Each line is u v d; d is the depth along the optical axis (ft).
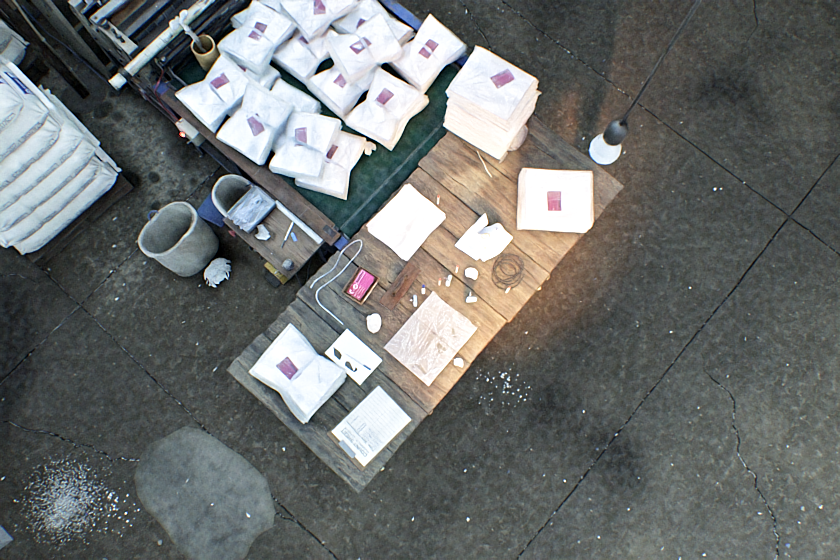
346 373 10.274
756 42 14.600
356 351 10.345
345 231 11.048
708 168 13.908
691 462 12.513
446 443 12.621
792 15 14.754
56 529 12.298
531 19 14.769
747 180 13.840
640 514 12.300
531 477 12.466
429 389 10.202
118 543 12.234
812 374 12.887
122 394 12.875
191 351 13.064
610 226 13.621
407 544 12.201
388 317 10.470
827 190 13.778
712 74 14.423
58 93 14.407
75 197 12.758
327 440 10.030
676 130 14.116
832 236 13.543
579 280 13.356
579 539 12.204
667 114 14.205
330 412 10.128
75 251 13.562
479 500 12.375
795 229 13.582
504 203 10.908
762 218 13.642
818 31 14.656
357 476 9.905
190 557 12.168
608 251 13.496
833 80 14.372
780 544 12.163
